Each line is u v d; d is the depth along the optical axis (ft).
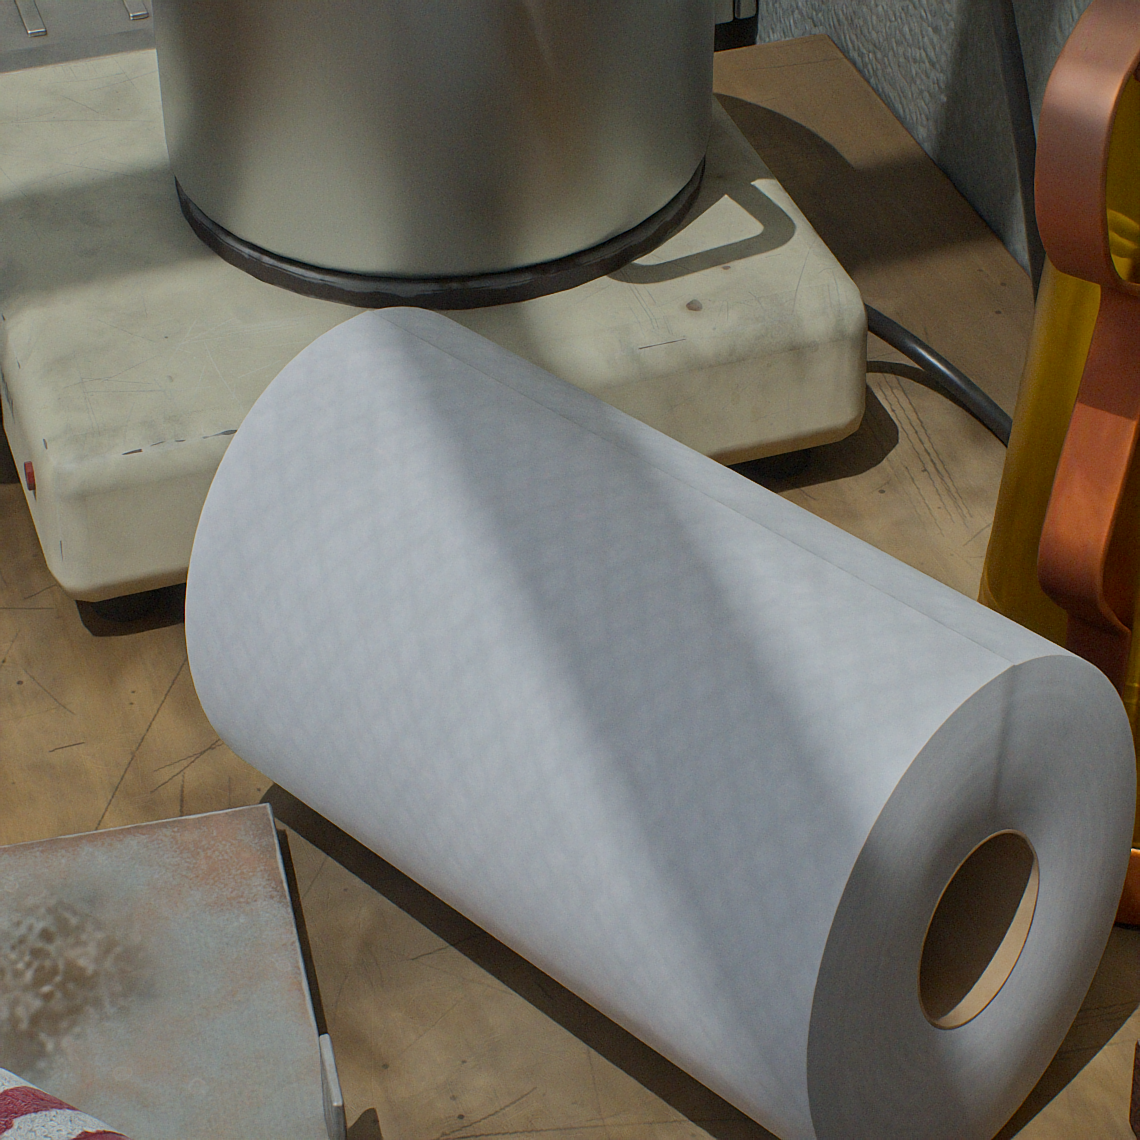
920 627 2.519
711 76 3.525
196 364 3.287
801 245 3.459
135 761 3.131
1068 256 2.553
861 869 2.414
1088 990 2.856
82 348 3.315
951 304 3.782
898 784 2.414
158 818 3.063
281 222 3.354
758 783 2.471
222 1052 2.750
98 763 3.130
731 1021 2.496
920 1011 2.538
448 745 2.673
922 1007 2.538
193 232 3.500
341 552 2.768
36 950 2.849
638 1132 2.727
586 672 2.590
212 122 3.362
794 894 2.432
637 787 2.536
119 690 3.221
